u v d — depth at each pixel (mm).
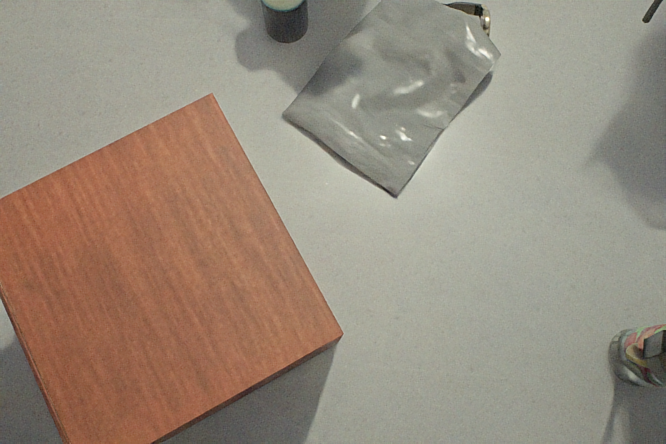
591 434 709
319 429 709
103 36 818
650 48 817
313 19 825
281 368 481
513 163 781
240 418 711
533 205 769
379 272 750
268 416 712
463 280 748
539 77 807
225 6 828
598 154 784
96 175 515
